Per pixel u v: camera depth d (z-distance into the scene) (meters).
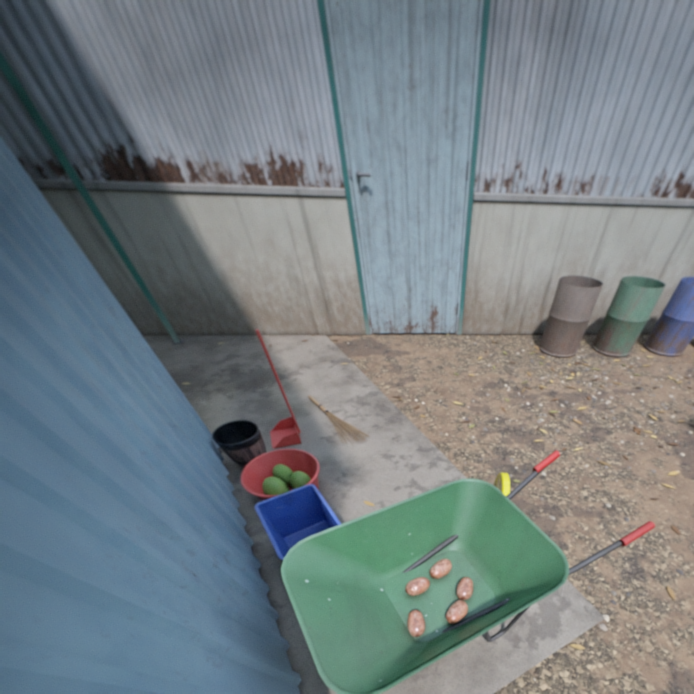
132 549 0.574
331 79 1.934
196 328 2.989
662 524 1.740
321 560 0.905
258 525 1.652
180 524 0.858
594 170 2.363
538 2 1.798
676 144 2.274
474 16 1.802
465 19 1.803
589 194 2.459
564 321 2.728
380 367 2.757
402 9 1.763
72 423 0.608
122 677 0.404
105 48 1.799
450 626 0.983
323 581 0.882
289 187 2.282
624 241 2.699
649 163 2.353
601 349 3.022
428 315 3.058
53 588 0.393
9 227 0.745
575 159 2.306
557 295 2.665
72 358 0.737
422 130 2.126
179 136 2.085
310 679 1.206
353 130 2.104
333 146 2.171
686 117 2.179
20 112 1.955
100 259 2.530
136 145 2.089
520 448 2.116
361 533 0.942
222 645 0.709
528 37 1.880
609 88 2.049
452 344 3.088
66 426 0.585
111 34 1.777
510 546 0.997
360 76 1.935
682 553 1.623
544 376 2.742
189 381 2.517
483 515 1.065
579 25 1.866
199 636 0.638
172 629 0.573
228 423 1.810
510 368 2.815
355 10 1.760
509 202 2.443
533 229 2.587
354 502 1.770
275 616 1.275
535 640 1.322
